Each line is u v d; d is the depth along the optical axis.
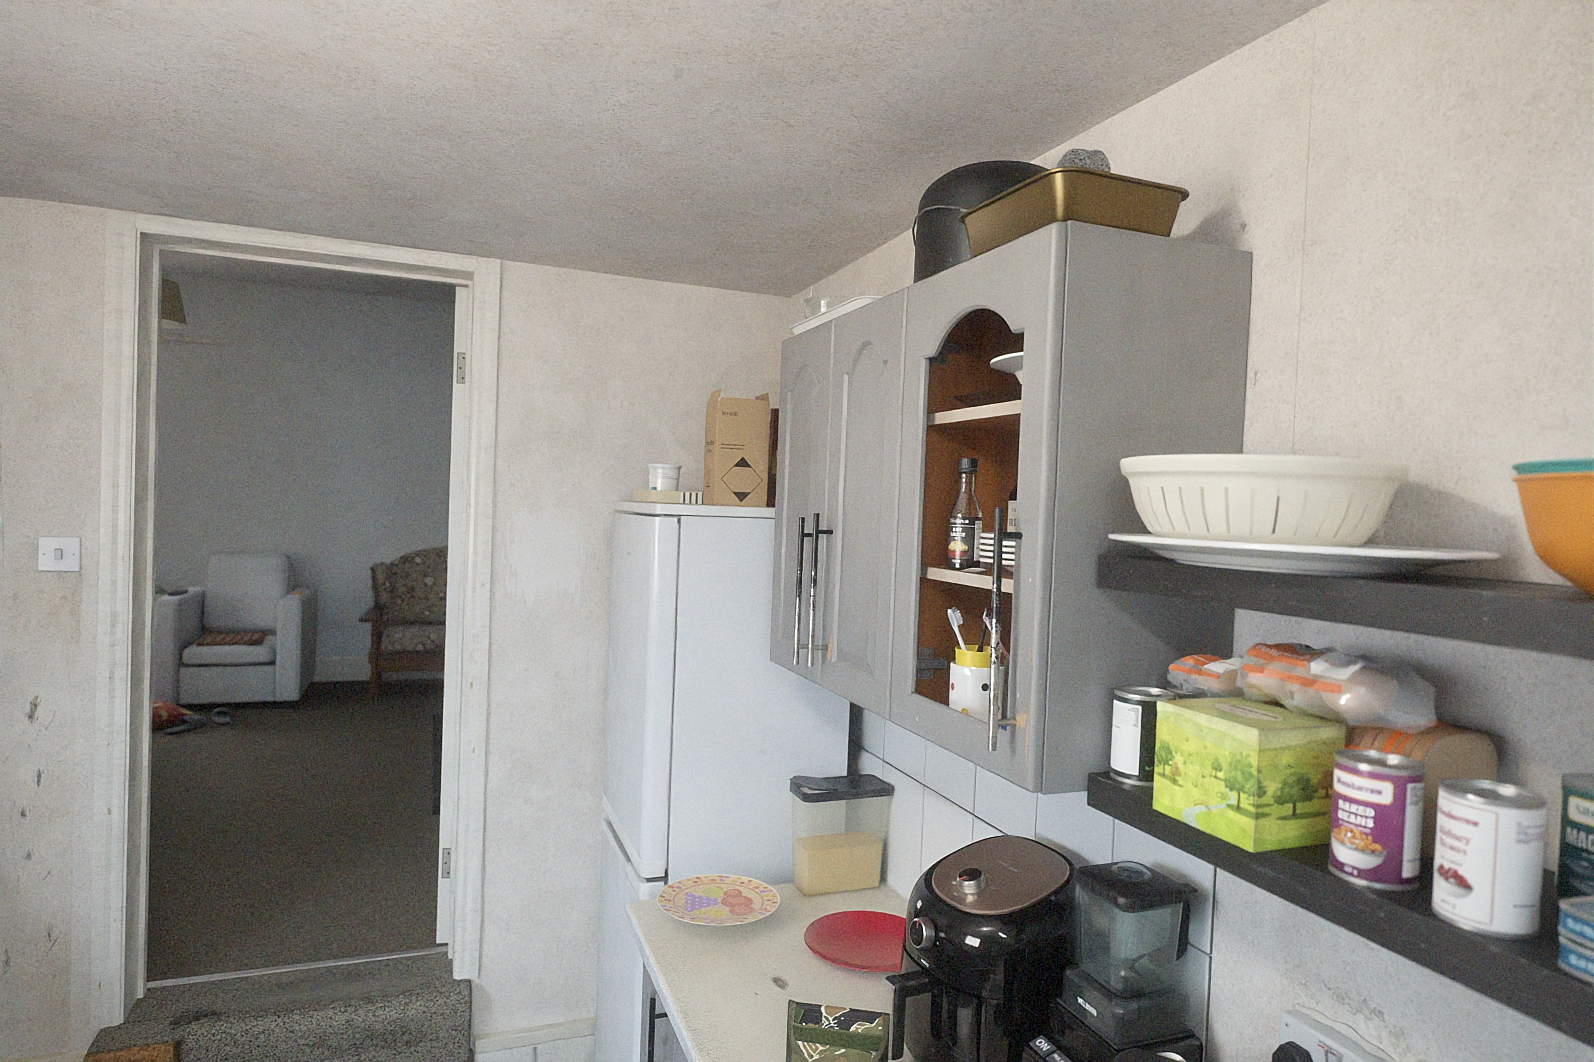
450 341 6.963
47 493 2.310
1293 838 0.957
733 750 2.223
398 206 2.207
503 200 2.128
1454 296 1.027
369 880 3.344
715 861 2.218
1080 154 1.181
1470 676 1.000
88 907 2.373
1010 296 1.257
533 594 2.731
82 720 2.353
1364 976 1.103
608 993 2.486
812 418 1.911
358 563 6.799
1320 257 1.185
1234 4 1.199
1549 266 0.939
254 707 5.868
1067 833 1.608
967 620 1.585
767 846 2.263
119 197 2.231
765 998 1.692
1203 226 1.368
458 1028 2.624
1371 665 0.953
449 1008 2.610
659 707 2.156
